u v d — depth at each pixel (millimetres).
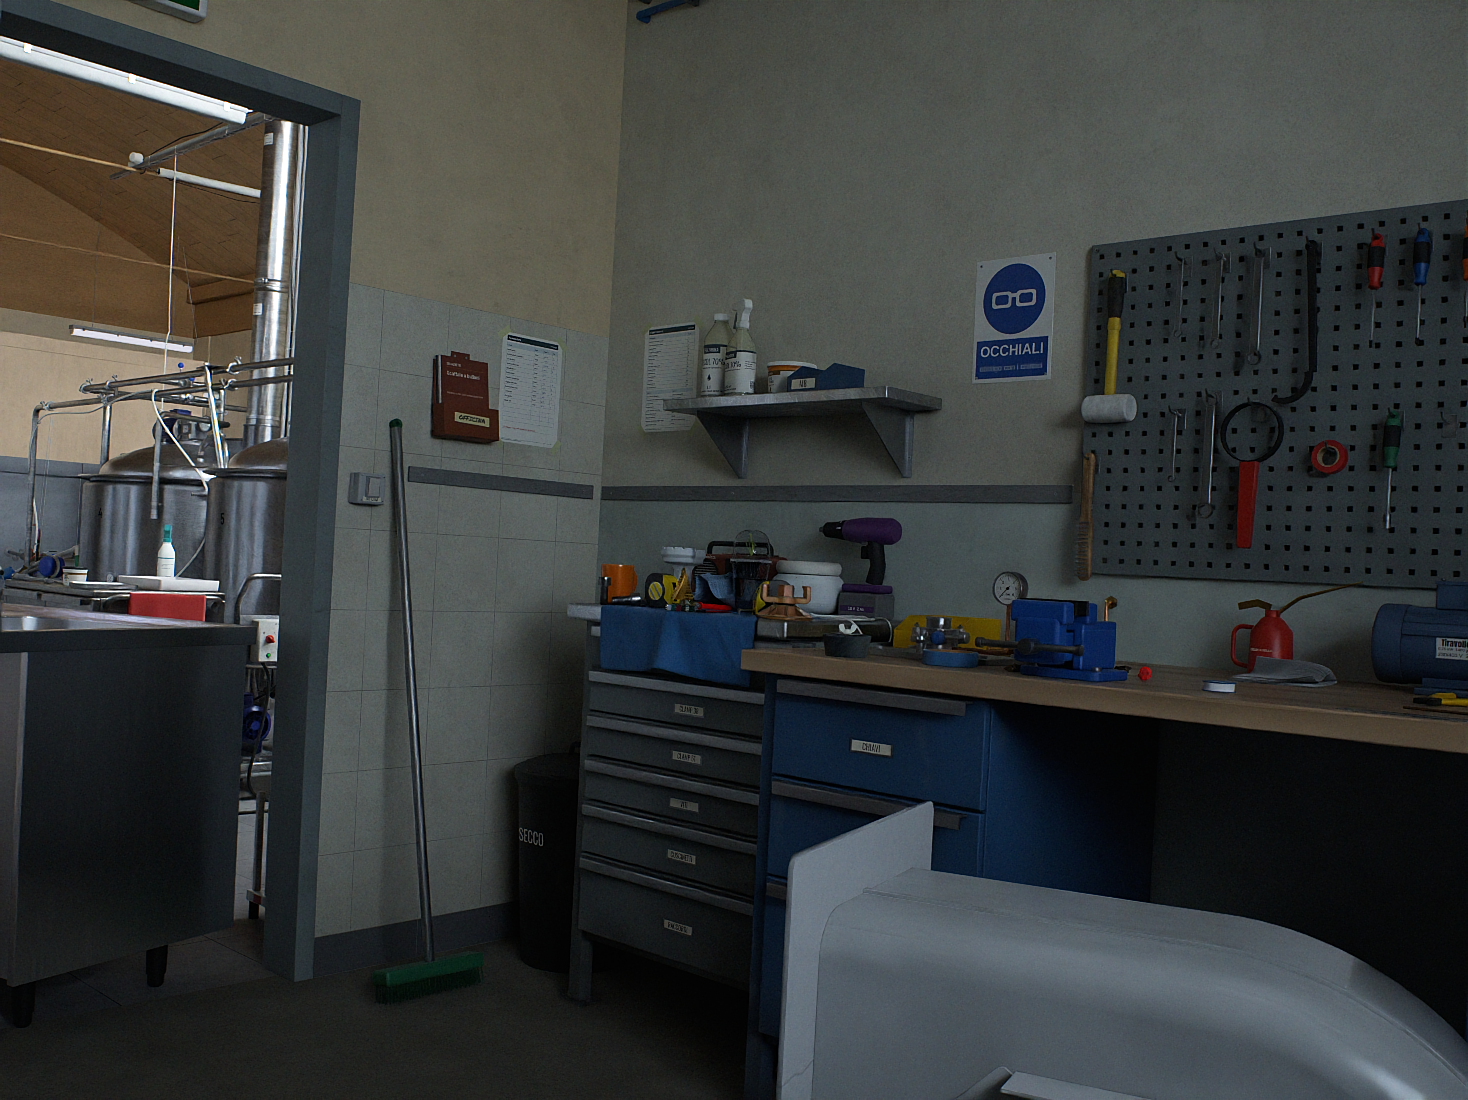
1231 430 2645
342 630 3285
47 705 2755
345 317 3260
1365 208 2505
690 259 3697
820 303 3383
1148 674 2237
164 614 4995
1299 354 2561
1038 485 2942
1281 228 2593
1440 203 2399
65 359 9599
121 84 5626
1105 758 2543
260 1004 3039
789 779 2496
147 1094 2499
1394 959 2413
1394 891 2420
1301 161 2589
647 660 2981
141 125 11361
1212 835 2653
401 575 3303
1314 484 2532
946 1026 1138
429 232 3436
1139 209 2814
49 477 9544
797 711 2489
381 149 3322
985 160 3074
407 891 3447
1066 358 2916
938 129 3165
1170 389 2734
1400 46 2471
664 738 2961
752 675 2832
